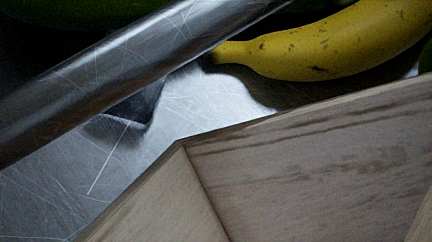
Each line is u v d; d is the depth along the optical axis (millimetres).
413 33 459
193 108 468
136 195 338
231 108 469
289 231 364
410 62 486
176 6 318
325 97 474
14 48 478
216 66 480
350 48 448
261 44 458
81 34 486
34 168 450
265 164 354
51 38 484
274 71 459
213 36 320
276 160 351
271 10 330
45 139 302
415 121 317
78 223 438
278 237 367
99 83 304
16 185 445
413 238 211
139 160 454
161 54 312
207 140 361
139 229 335
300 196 353
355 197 343
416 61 486
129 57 308
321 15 498
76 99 302
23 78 472
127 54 308
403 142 323
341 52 448
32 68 475
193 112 467
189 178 367
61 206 441
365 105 323
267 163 353
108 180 448
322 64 451
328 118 332
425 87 310
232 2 320
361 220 346
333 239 356
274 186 357
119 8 437
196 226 364
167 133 461
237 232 376
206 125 464
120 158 454
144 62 310
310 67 452
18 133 296
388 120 322
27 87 301
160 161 359
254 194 363
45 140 303
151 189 346
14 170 449
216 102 471
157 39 311
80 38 485
